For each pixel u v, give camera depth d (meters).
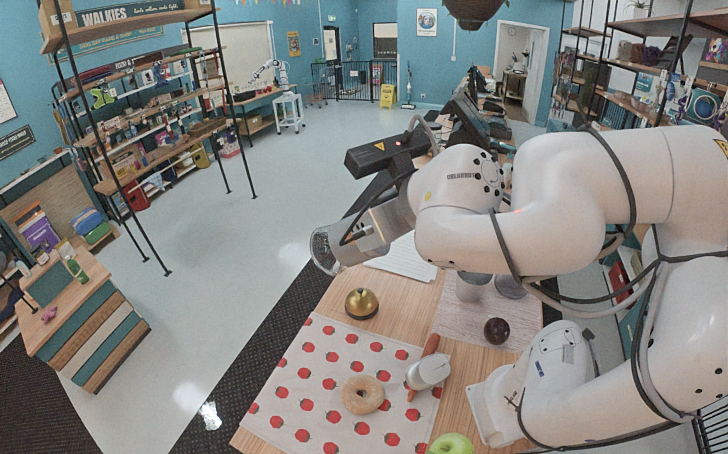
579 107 0.170
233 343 1.565
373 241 0.336
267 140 4.571
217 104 4.170
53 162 1.943
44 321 0.871
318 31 6.228
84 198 2.413
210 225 2.599
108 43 2.117
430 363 0.498
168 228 2.595
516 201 0.201
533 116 5.024
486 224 0.199
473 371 0.521
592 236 0.156
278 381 0.518
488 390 0.418
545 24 3.829
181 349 1.499
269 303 1.826
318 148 4.066
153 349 1.473
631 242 1.582
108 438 0.934
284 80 4.194
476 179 0.228
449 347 0.573
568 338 0.274
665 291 0.133
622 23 1.400
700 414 0.091
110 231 2.392
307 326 0.629
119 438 0.955
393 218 0.326
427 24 4.755
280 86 4.692
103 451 0.865
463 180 0.230
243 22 4.128
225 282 1.983
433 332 0.606
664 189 0.125
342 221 0.507
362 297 0.637
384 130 4.629
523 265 0.191
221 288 1.933
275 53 5.118
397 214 0.329
